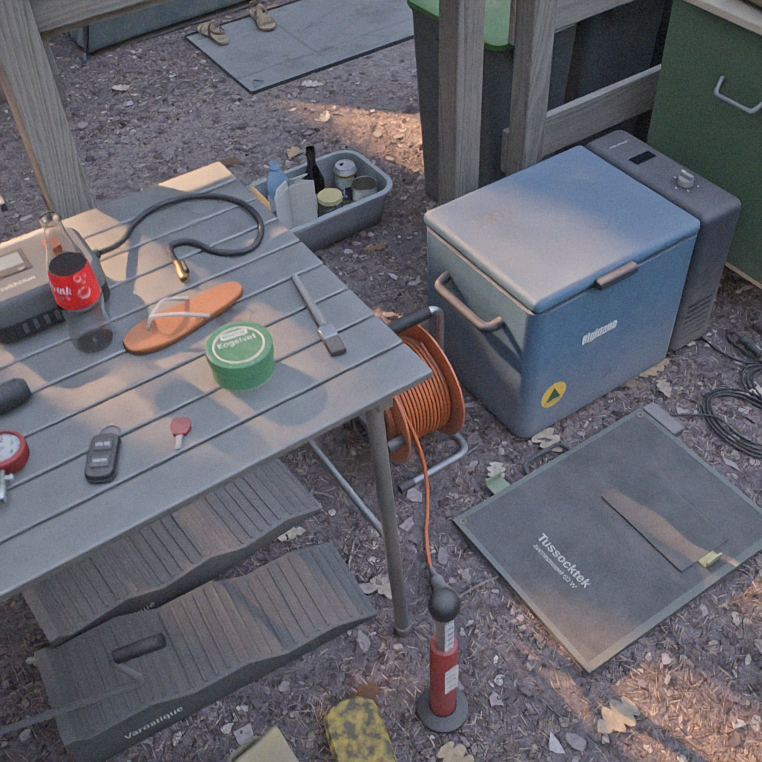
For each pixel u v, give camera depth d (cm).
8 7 134.9
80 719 150.8
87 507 105.8
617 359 200.6
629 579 174.0
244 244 139.1
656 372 212.8
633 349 202.1
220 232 141.5
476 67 194.1
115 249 137.2
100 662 157.6
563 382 193.0
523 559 178.0
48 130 149.4
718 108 200.7
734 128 199.3
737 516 182.9
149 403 116.9
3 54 138.4
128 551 175.9
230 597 169.7
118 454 110.2
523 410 193.1
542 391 190.3
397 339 123.3
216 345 117.4
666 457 193.9
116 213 146.1
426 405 181.9
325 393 116.9
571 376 193.5
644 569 175.4
